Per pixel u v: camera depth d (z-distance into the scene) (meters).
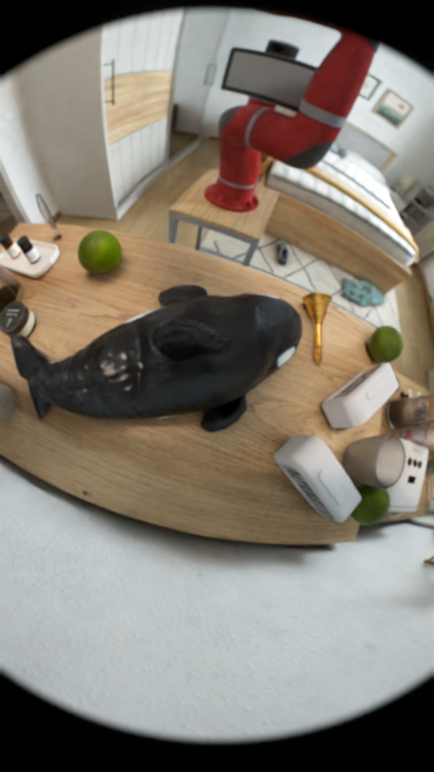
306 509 0.286
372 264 1.448
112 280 0.314
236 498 0.273
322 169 1.164
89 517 0.225
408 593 0.116
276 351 0.258
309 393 0.331
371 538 0.338
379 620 0.087
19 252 0.280
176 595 0.135
